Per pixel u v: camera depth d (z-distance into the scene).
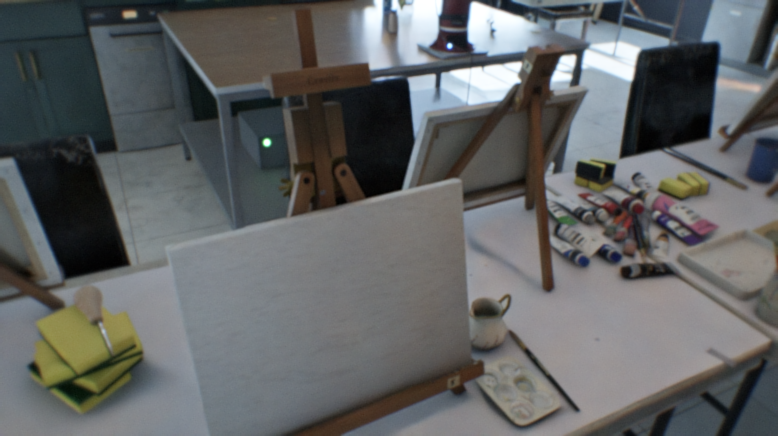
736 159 1.814
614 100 4.529
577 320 1.124
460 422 0.907
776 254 1.120
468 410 0.928
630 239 1.369
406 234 0.799
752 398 1.941
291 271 0.730
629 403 0.949
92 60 3.114
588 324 1.114
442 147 1.179
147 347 1.026
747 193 1.617
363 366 0.818
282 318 0.739
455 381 0.886
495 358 1.029
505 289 1.201
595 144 3.765
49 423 0.882
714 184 1.657
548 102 1.201
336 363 0.795
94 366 0.863
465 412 0.924
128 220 2.790
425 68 2.369
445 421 0.908
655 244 1.375
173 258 0.656
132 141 3.423
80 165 1.270
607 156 3.607
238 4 3.320
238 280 0.699
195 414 0.904
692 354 1.053
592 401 0.951
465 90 4.630
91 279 1.190
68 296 1.141
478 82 4.820
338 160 0.760
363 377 0.823
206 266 0.676
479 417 0.916
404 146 1.764
